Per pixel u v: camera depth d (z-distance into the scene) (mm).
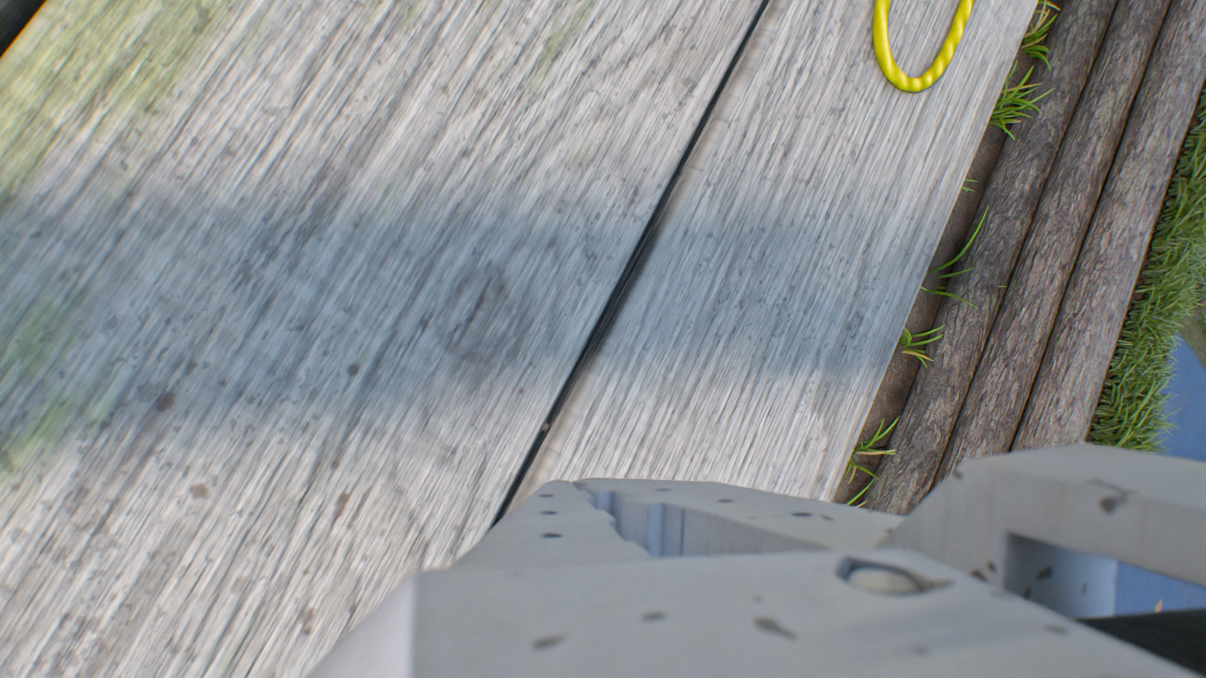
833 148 262
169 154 156
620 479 96
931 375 1383
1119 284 1223
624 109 215
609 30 211
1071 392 1179
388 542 186
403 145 182
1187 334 1312
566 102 205
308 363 173
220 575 166
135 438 155
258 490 169
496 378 199
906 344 1423
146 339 155
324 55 171
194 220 159
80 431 150
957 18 290
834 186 264
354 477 180
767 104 244
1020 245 1430
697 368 236
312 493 175
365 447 181
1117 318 1214
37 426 147
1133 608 1258
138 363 155
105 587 154
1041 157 1466
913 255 290
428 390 189
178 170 157
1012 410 1254
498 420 200
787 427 259
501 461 201
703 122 242
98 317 151
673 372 230
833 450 272
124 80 151
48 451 148
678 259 229
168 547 160
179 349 159
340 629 181
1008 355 1287
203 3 157
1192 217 1246
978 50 305
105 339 152
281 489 171
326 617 179
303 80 169
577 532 66
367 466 182
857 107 268
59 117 145
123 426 154
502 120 195
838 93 262
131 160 152
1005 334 1307
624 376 221
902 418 1391
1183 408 1318
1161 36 1389
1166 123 1297
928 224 294
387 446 184
